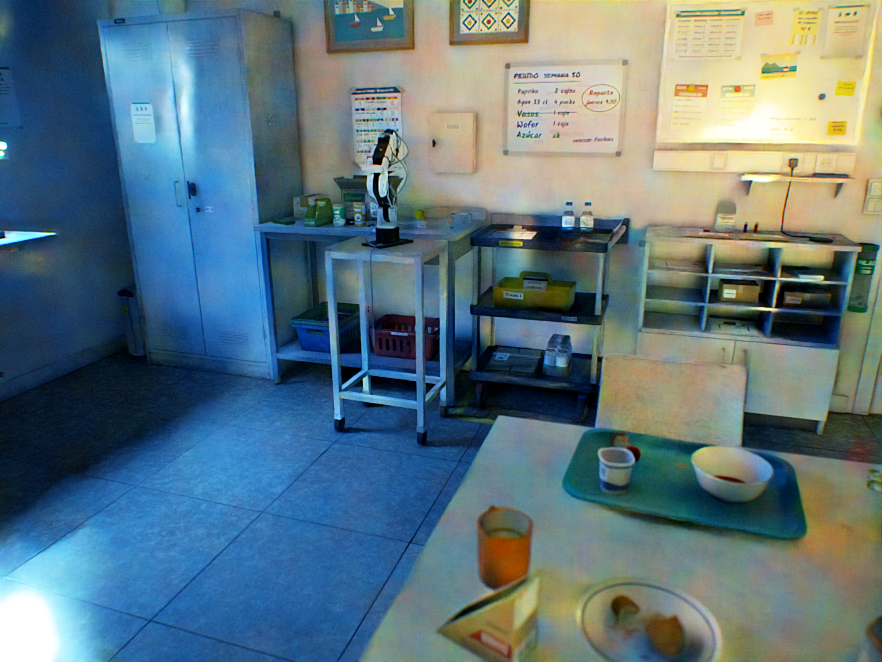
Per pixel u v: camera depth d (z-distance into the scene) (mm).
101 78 3875
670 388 1713
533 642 837
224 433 3072
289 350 3629
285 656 1773
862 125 2865
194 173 3468
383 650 842
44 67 3504
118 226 4116
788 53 2863
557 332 3607
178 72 3319
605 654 813
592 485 1219
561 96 3224
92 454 2877
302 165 3797
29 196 3498
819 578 966
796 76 2880
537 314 3070
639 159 3206
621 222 3211
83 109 3775
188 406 3370
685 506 1148
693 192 3172
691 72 3009
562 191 3371
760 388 3016
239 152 3344
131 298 3903
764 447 2903
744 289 2986
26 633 1848
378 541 2269
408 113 3506
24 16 3360
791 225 3077
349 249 2779
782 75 2896
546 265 3514
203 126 3366
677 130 3102
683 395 1707
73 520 2390
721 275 2943
